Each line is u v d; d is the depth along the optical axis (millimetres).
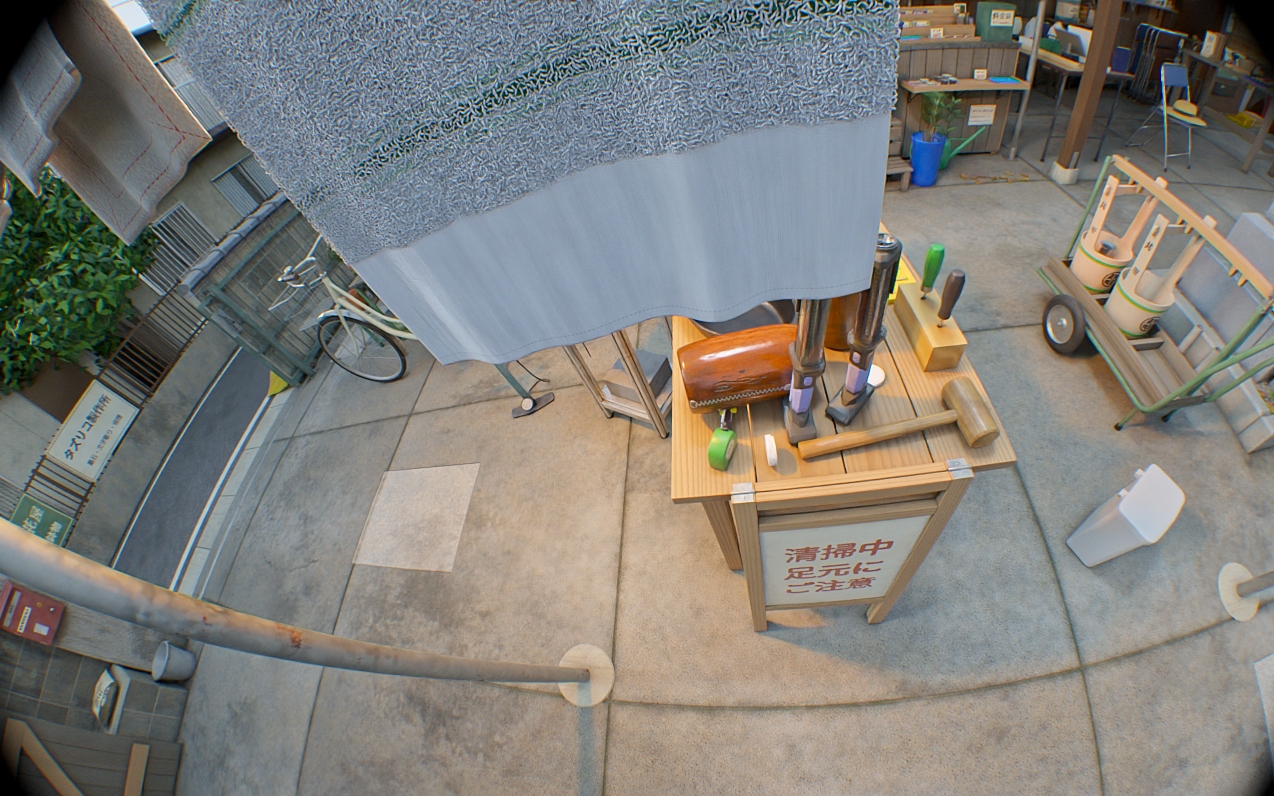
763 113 155
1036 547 1017
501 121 157
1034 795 652
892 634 1047
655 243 219
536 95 153
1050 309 1315
